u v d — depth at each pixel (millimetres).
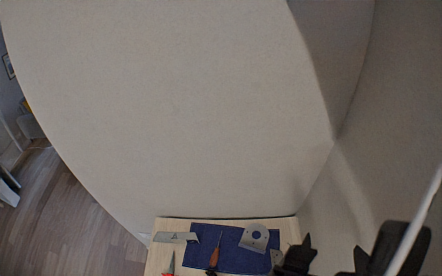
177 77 334
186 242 615
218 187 578
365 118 306
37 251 1019
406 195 187
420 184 160
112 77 327
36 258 959
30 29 210
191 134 431
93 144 461
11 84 1707
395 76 205
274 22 260
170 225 688
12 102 1802
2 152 2122
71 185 1683
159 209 706
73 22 233
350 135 365
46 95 339
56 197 1541
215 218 742
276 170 518
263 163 497
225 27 270
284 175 534
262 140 440
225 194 607
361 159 323
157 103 374
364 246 272
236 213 706
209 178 546
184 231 669
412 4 114
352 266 293
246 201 638
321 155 474
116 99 364
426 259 109
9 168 1832
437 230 107
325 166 491
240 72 327
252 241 626
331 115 383
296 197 625
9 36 196
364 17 223
